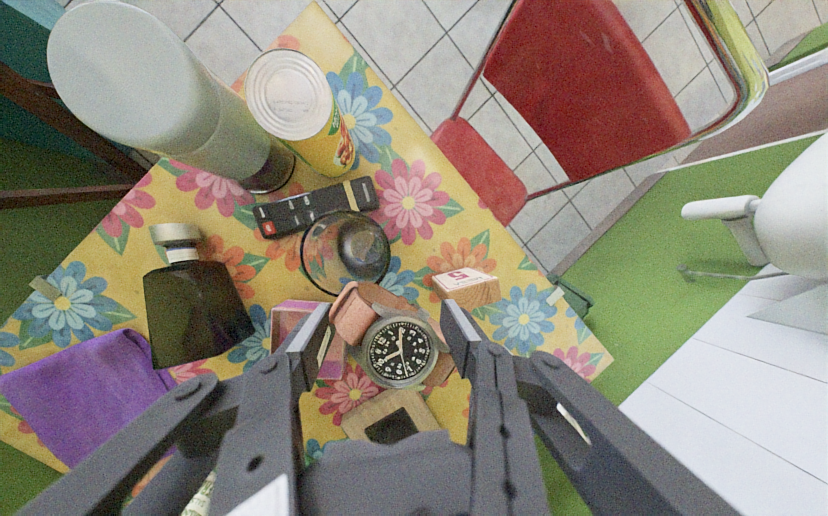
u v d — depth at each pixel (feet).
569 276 3.341
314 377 0.251
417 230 0.924
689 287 2.080
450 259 0.957
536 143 3.399
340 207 0.807
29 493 0.954
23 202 1.243
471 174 1.866
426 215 0.919
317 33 0.782
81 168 2.398
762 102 3.351
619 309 2.415
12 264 1.438
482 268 0.982
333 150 0.654
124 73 0.399
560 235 3.668
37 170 2.017
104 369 0.832
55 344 0.828
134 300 0.837
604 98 0.975
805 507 1.050
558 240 3.677
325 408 0.991
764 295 1.666
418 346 0.280
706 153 3.426
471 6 3.022
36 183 1.926
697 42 3.464
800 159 1.264
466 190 0.923
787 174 1.259
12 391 0.775
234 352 0.909
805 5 3.584
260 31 2.786
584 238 3.704
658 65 3.445
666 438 1.510
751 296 1.714
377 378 0.270
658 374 1.779
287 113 0.518
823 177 1.112
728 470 1.260
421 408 0.980
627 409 1.762
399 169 0.880
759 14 3.516
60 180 2.114
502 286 1.006
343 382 0.983
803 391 1.269
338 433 1.017
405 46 2.999
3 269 1.391
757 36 3.565
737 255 1.988
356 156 0.855
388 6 2.908
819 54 3.030
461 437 1.098
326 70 0.801
